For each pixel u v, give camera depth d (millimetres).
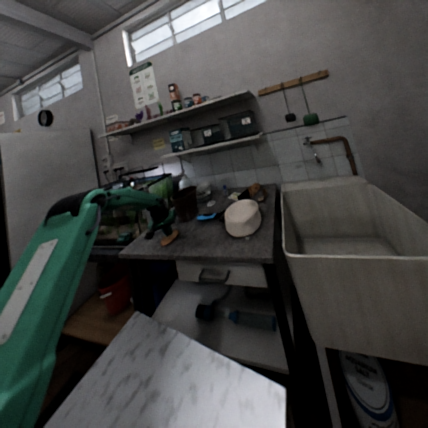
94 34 1513
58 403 711
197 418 263
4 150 1001
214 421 256
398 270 364
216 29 1105
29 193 1053
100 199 317
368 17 827
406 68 776
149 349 368
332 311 413
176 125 1202
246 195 818
